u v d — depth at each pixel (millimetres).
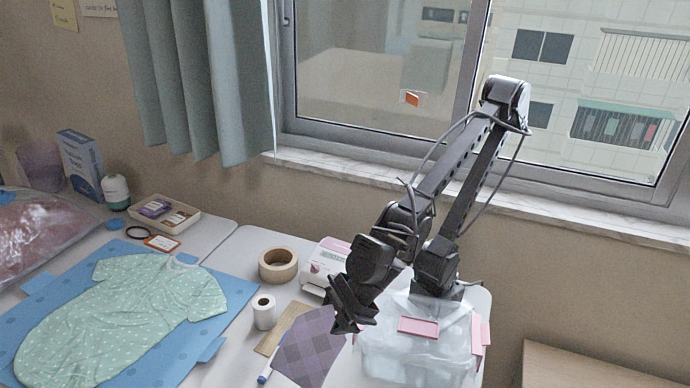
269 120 1321
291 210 1500
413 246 732
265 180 1477
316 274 1084
